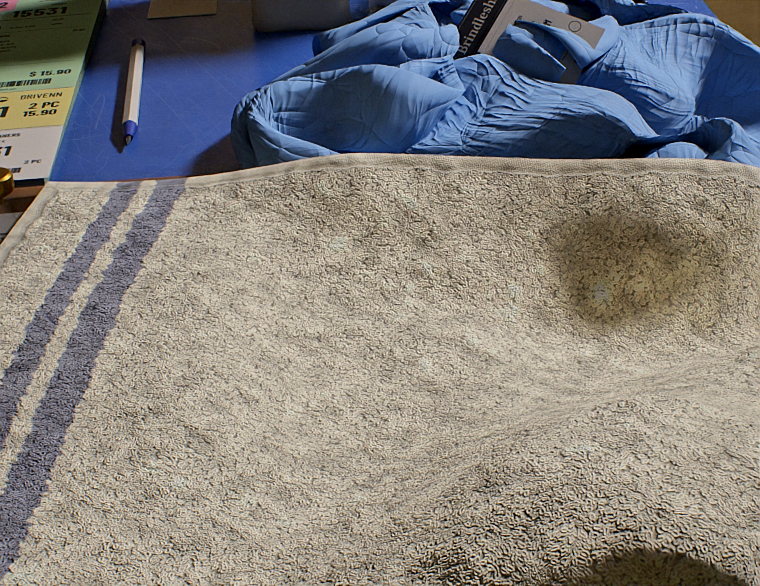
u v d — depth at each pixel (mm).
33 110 667
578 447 339
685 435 340
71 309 472
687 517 312
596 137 544
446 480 359
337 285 498
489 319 483
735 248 486
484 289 493
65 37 760
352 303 491
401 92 555
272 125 578
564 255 497
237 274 494
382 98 555
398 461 398
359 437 419
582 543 312
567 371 458
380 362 457
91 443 404
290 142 559
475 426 405
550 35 599
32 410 419
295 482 392
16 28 778
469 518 331
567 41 590
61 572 353
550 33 600
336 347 465
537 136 553
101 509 377
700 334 479
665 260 484
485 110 575
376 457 405
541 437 350
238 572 354
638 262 486
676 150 521
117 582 350
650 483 322
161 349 448
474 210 513
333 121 567
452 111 587
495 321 483
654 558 307
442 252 504
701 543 307
